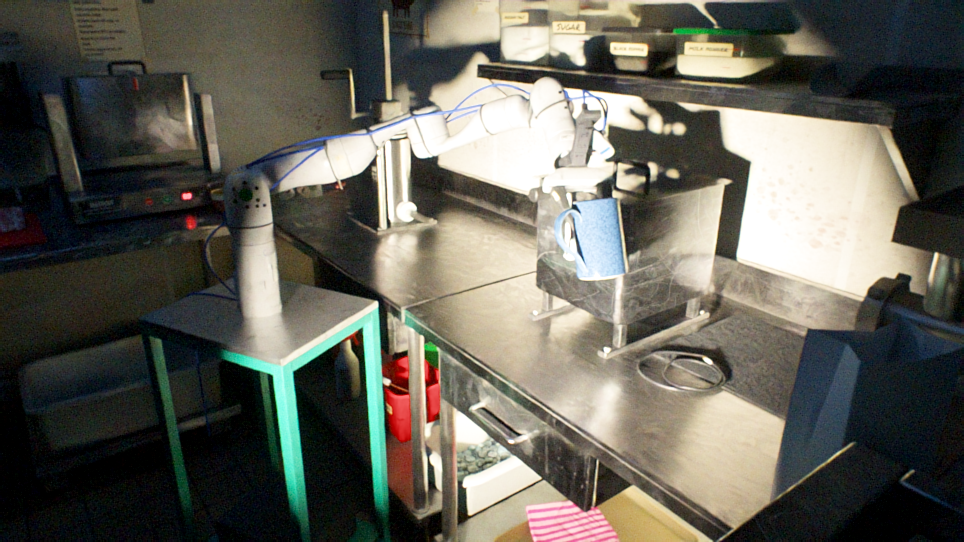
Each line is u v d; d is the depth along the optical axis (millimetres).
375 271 1754
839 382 776
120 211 2134
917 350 821
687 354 1315
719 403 1160
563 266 1375
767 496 935
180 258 2747
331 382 2517
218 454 2449
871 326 985
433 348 2458
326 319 1465
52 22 2264
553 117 1265
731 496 934
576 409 1139
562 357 1314
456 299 1582
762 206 1507
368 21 2808
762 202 1504
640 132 1747
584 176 1201
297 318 1468
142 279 2681
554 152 1229
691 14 1552
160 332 1447
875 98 1065
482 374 1307
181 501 1634
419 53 2537
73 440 2230
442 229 2109
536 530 1728
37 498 2223
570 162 1208
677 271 1345
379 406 1648
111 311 2646
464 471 1975
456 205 2383
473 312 1513
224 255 2854
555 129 1250
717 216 1375
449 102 2441
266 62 2725
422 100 2590
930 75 1185
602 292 1296
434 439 1998
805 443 827
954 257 819
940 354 795
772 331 1422
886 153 1274
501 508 1875
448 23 2343
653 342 1378
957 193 963
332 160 1412
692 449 1035
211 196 2233
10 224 2025
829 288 1404
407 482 1977
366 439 2178
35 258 1865
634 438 1061
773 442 1054
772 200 1484
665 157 1698
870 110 1051
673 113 1650
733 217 1573
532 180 2148
